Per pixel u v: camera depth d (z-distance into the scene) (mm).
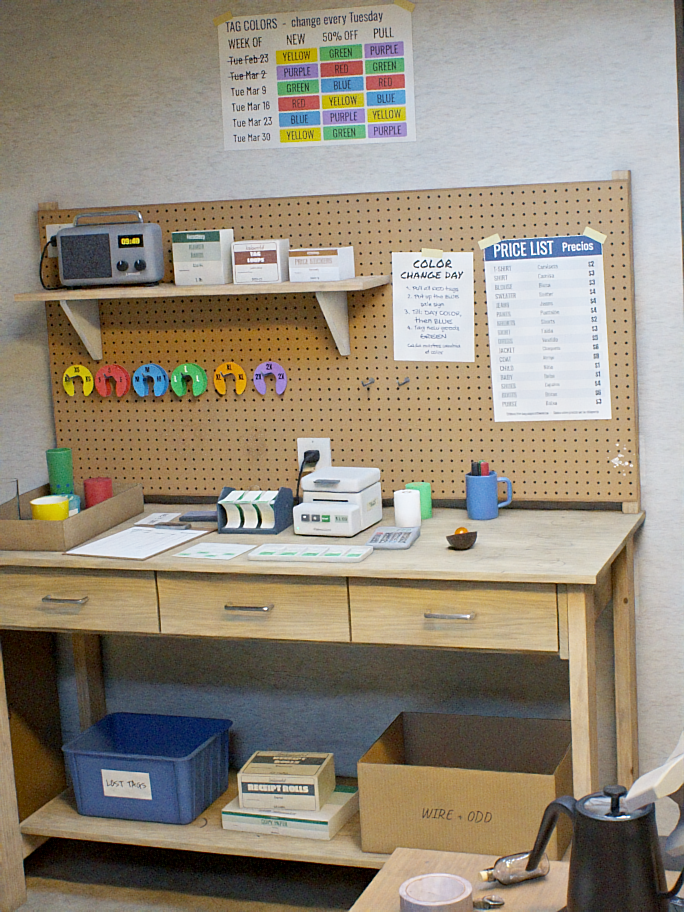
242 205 4025
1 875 3968
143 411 4217
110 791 4028
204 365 4136
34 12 4183
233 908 3962
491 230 3823
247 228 4031
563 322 3801
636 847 2017
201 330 4121
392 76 3891
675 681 3916
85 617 3756
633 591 3884
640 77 3696
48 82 4204
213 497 4251
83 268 4031
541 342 3827
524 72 3784
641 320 3793
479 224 3830
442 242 3869
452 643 3458
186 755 4240
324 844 3821
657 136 3707
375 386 3989
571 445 3848
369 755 3803
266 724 4315
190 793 3973
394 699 4176
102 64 4144
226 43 4018
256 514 3874
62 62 4181
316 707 4256
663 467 3836
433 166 3897
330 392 4032
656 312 3778
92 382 4231
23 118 4247
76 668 4366
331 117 3960
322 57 3941
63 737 4540
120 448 4259
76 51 4162
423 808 3692
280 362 4063
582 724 3391
